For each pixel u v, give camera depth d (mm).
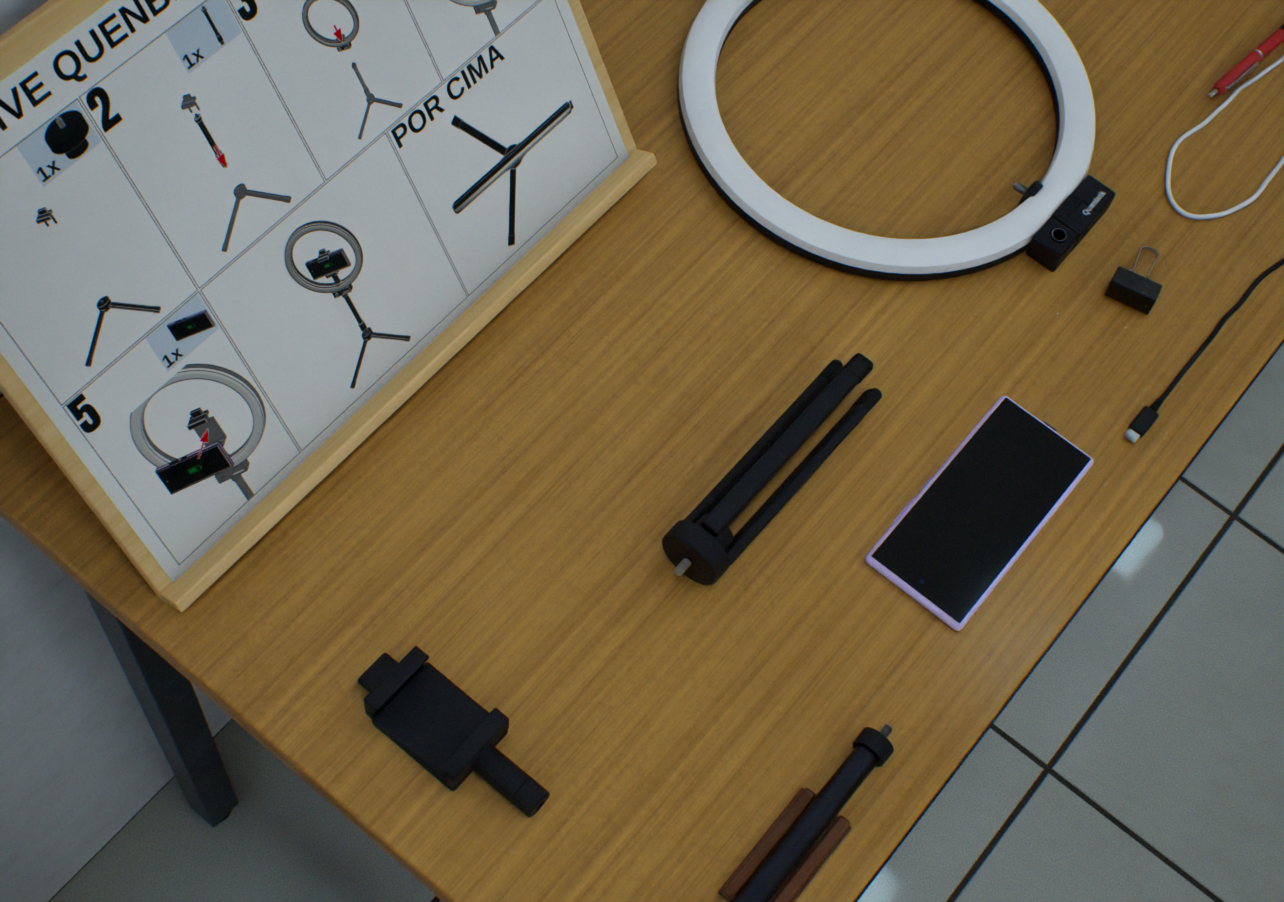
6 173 902
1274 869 1890
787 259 1217
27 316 933
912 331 1200
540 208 1177
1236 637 2009
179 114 964
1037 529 1133
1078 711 1949
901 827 1043
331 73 1027
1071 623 1997
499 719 1021
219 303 1017
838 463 1149
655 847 1023
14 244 917
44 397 954
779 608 1099
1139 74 1323
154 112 952
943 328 1204
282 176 1023
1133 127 1300
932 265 1203
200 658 1047
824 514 1131
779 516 1127
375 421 1107
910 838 1866
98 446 987
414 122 1081
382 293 1101
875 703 1076
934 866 1855
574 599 1088
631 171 1210
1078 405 1187
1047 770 1916
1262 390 2164
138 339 986
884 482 1146
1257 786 1931
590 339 1172
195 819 1801
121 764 1680
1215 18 1356
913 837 1866
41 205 921
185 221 985
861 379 1137
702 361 1173
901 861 1854
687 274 1203
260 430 1064
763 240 1222
